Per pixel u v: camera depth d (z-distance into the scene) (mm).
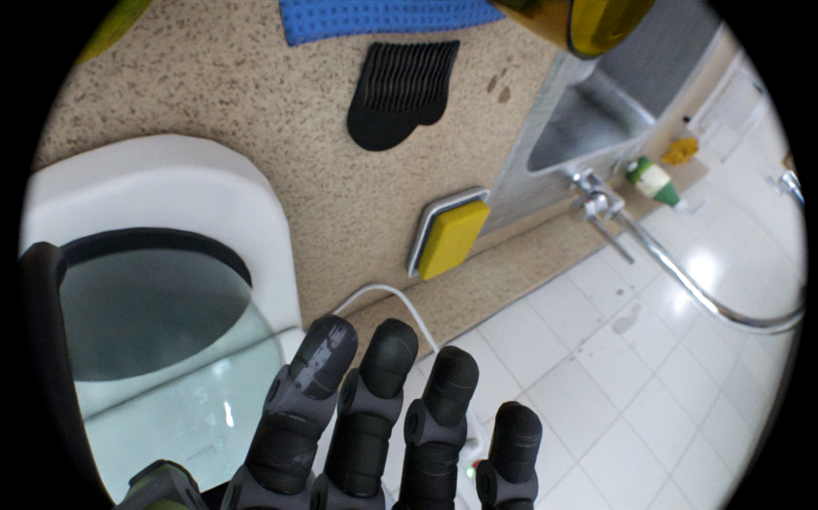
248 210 170
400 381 94
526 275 536
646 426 454
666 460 429
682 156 762
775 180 1153
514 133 335
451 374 92
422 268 401
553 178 478
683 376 518
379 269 389
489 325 502
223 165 151
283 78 168
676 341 558
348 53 178
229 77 152
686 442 450
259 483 68
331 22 158
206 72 144
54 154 124
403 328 95
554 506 374
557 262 567
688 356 544
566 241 602
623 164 603
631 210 707
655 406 476
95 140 134
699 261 707
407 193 309
